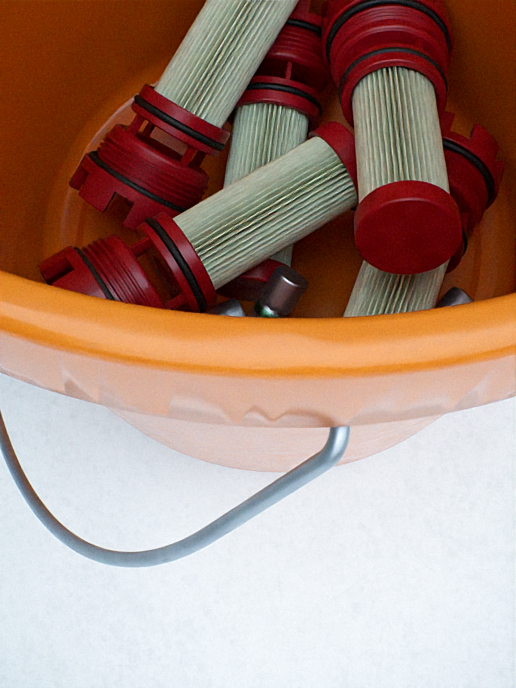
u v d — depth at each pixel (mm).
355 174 397
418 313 159
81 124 464
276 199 396
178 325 159
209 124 411
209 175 462
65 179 464
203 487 431
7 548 424
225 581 420
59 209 460
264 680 410
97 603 418
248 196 395
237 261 395
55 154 453
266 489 214
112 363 161
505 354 160
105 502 429
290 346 158
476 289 450
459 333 158
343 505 428
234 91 415
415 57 389
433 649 412
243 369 158
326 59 426
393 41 401
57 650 413
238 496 430
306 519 427
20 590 419
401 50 389
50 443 436
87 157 419
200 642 414
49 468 433
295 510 428
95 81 455
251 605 418
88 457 434
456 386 171
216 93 412
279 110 432
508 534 425
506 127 441
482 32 423
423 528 426
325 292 447
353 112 396
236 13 405
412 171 355
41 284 161
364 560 422
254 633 415
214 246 389
